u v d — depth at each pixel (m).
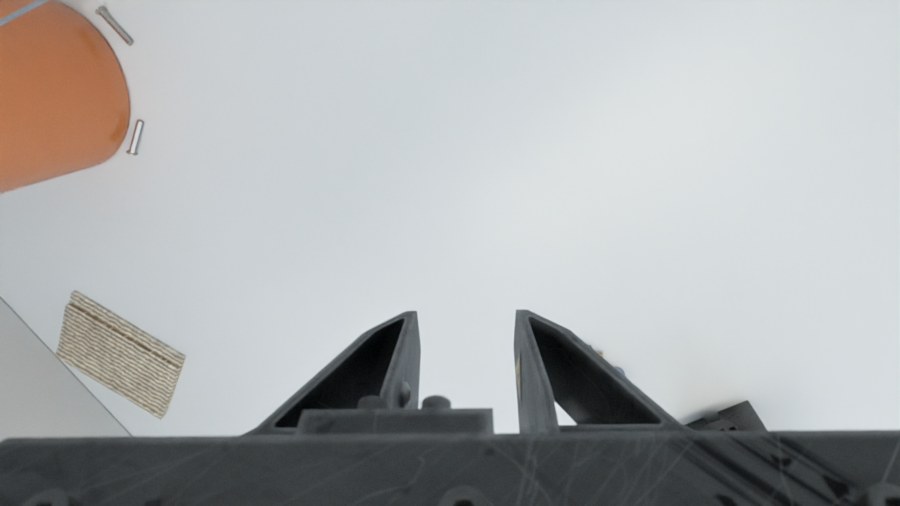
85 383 0.700
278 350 0.603
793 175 0.416
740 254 0.447
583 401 0.105
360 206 0.512
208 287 0.592
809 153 0.408
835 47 0.379
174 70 0.503
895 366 0.453
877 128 0.391
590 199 0.459
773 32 0.384
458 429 0.052
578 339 0.101
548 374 0.114
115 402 0.700
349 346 0.101
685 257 0.459
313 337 0.584
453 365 0.556
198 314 0.610
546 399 0.077
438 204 0.493
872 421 0.475
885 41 0.371
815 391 0.477
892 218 0.411
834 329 0.453
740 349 0.478
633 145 0.434
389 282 0.536
